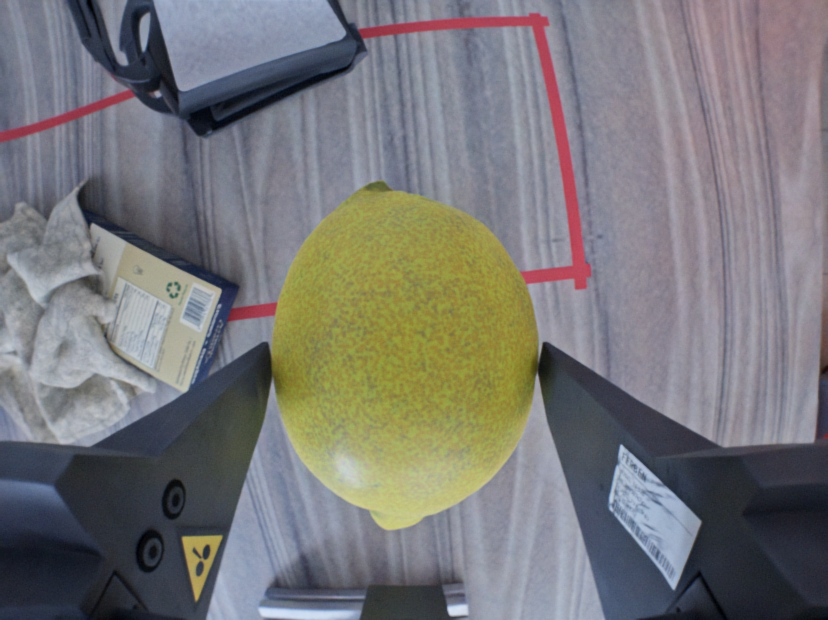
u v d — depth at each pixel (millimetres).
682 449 72
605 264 407
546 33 381
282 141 403
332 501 446
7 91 402
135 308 378
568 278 410
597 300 412
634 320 413
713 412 422
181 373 385
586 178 398
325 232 116
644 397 422
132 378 397
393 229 108
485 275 109
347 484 110
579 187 399
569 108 390
